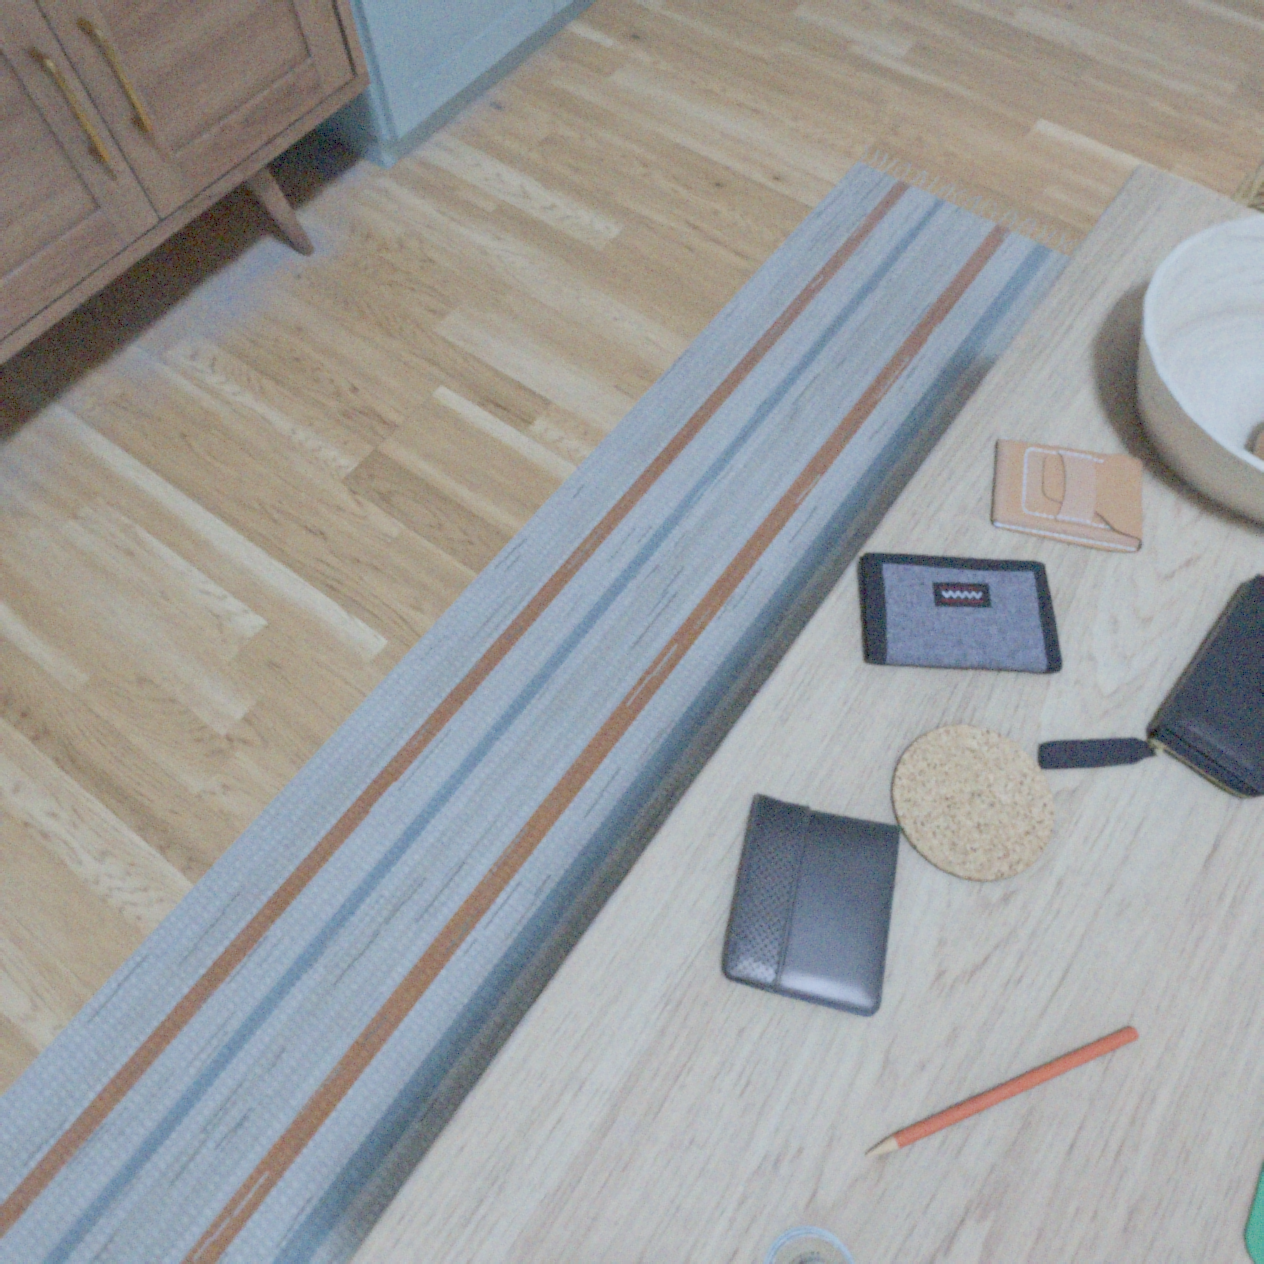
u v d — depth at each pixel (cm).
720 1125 49.2
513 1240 47.0
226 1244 85.6
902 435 126.0
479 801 103.9
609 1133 49.0
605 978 52.4
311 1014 94.2
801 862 53.8
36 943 97.9
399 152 150.4
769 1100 49.7
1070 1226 47.2
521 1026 51.4
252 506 121.9
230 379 131.3
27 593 116.3
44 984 96.1
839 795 57.0
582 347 133.7
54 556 118.7
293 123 121.7
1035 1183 48.0
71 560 118.4
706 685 109.9
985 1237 47.0
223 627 114.1
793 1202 47.7
